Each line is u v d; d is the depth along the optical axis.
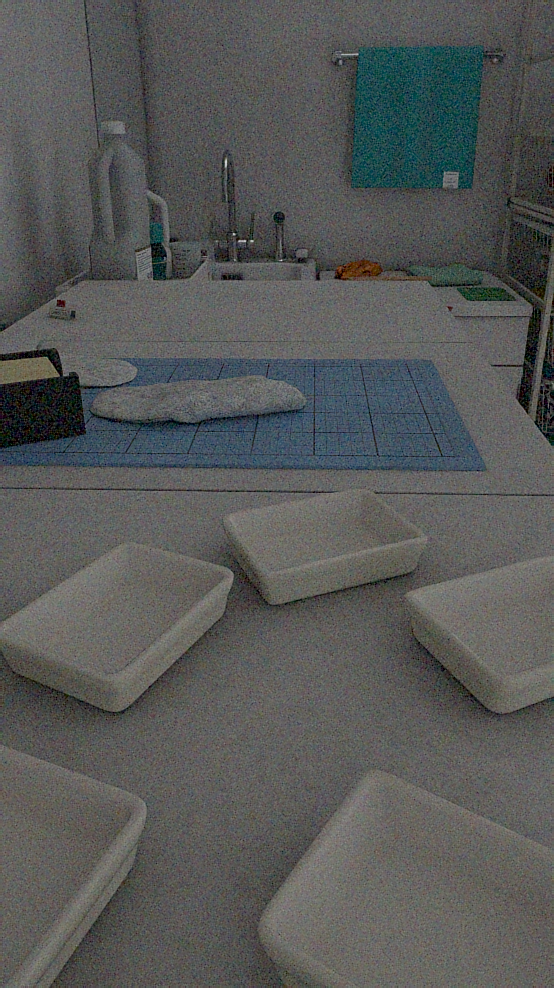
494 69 2.222
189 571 0.403
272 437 0.626
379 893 0.247
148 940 0.239
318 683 0.350
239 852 0.268
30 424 0.611
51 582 0.431
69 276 1.632
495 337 2.012
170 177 2.393
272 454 0.593
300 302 1.141
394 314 1.061
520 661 0.355
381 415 0.673
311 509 0.469
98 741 0.318
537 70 2.218
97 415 0.671
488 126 2.287
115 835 0.261
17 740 0.319
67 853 0.262
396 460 0.580
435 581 0.429
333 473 0.566
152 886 0.256
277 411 0.672
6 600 0.415
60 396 0.612
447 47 2.136
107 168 1.288
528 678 0.316
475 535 0.478
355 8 2.173
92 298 1.182
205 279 1.624
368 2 2.165
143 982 0.227
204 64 2.253
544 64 2.210
